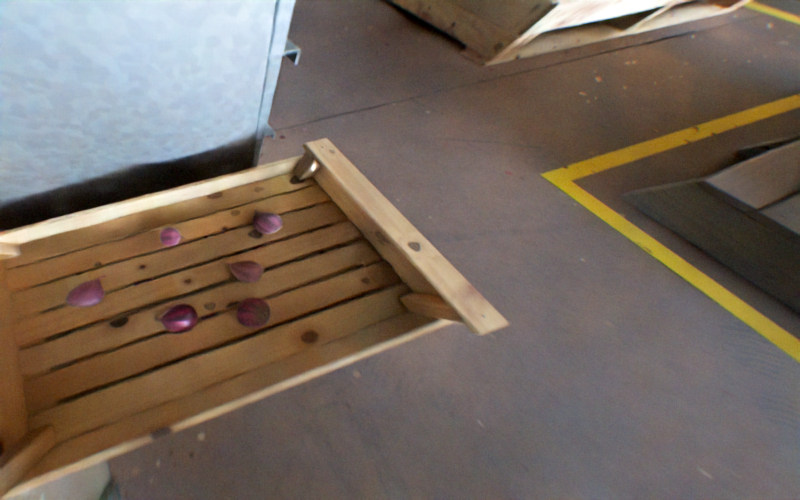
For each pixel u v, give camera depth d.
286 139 0.839
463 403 0.511
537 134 0.853
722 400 0.515
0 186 0.375
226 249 0.419
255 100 0.359
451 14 1.028
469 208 0.720
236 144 0.471
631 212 0.716
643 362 0.545
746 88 0.969
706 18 1.206
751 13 1.229
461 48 1.084
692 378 0.532
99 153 0.370
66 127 0.300
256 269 0.362
